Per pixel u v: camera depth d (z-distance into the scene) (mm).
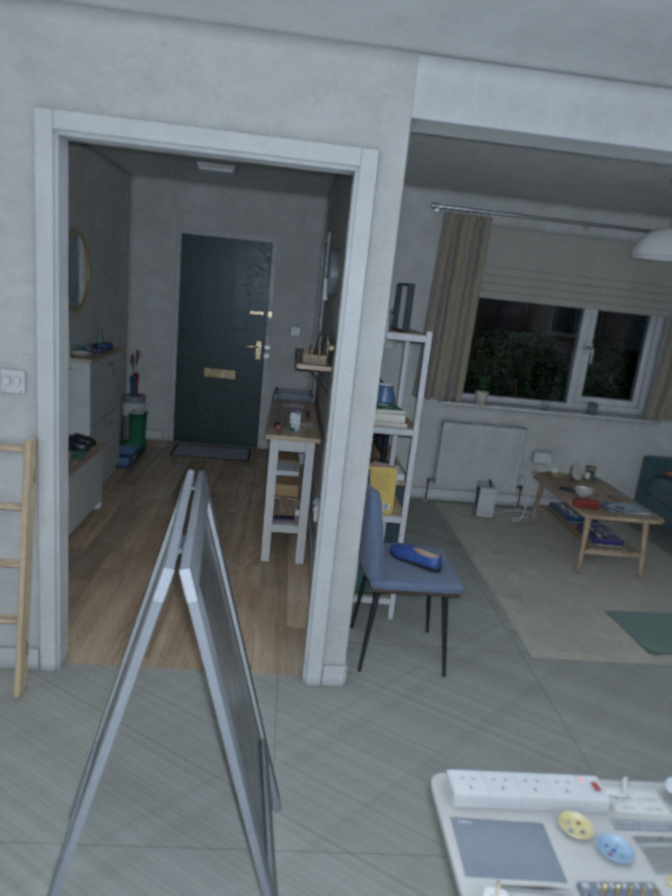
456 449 5267
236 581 3618
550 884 1040
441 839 2040
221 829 1990
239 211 5913
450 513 5125
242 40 2131
